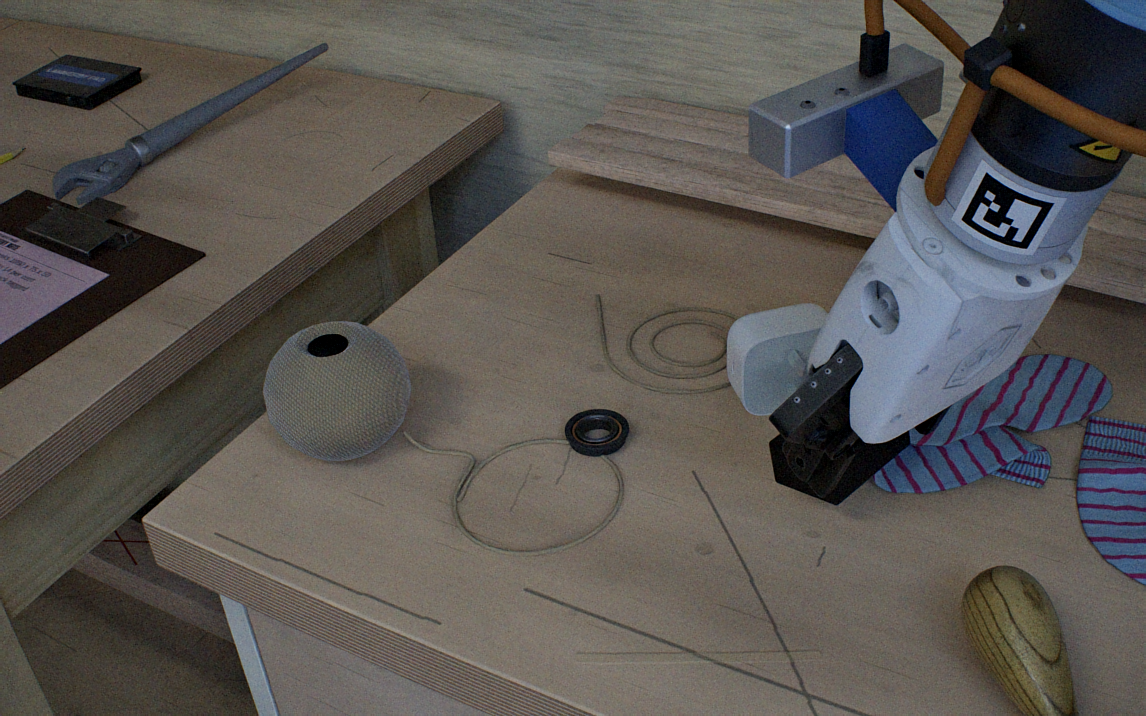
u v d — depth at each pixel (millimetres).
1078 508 653
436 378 779
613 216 923
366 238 1128
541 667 593
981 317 496
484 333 814
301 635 723
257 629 747
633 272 862
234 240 970
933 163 459
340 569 652
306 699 763
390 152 1072
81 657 1550
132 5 1348
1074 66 400
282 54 1275
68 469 891
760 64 1018
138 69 1228
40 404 815
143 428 948
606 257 879
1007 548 635
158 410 957
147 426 951
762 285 840
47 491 878
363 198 1011
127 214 1016
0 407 815
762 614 611
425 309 840
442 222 1287
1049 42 402
